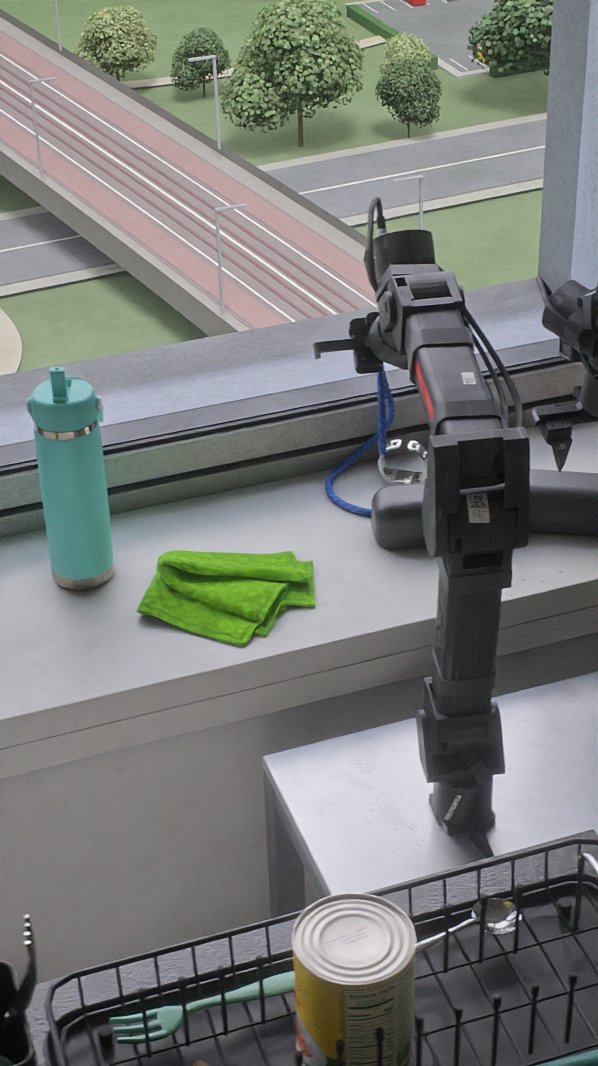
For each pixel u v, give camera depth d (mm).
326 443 2072
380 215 1738
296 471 2077
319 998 995
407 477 2051
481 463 1433
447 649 1534
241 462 2059
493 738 1615
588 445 2120
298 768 1741
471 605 1498
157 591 1843
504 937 1157
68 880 1878
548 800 1689
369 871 1613
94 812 1837
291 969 1138
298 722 1867
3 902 1863
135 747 1806
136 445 1990
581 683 1844
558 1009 1103
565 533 1945
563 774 1721
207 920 1989
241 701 1795
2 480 1945
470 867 1141
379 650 1822
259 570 1854
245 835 1934
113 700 1735
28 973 957
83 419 1767
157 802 1860
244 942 1164
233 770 1873
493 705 1631
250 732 1851
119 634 1815
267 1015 1106
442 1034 1089
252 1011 1109
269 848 1823
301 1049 1046
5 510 1983
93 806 1831
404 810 1683
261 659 1773
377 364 1759
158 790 1851
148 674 1755
